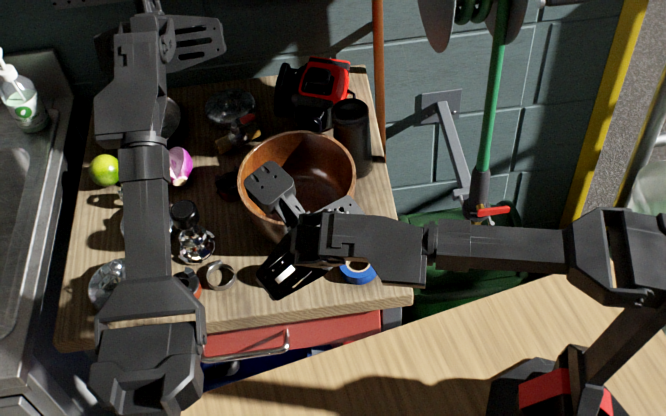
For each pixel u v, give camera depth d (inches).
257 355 43.99
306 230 29.50
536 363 42.16
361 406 41.48
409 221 69.38
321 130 49.17
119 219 47.06
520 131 64.53
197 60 32.53
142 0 30.39
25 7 48.78
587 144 66.75
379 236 27.37
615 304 25.97
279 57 54.83
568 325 44.05
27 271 43.78
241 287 42.97
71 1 47.79
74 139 54.04
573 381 34.62
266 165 31.49
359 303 42.01
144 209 26.77
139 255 26.44
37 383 42.03
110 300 25.96
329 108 48.70
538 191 71.59
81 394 48.84
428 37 43.22
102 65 32.35
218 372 64.95
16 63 51.45
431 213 69.59
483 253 26.92
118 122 27.01
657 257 26.16
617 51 58.25
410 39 55.03
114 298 25.95
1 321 41.42
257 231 45.68
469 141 64.66
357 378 42.64
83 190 48.96
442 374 42.46
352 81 54.60
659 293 25.51
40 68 52.03
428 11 42.09
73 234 46.47
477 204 50.19
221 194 47.19
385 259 27.15
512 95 60.84
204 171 49.41
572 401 34.36
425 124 62.29
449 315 45.03
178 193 48.23
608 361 31.72
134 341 25.59
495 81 41.74
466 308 45.28
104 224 46.86
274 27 52.53
